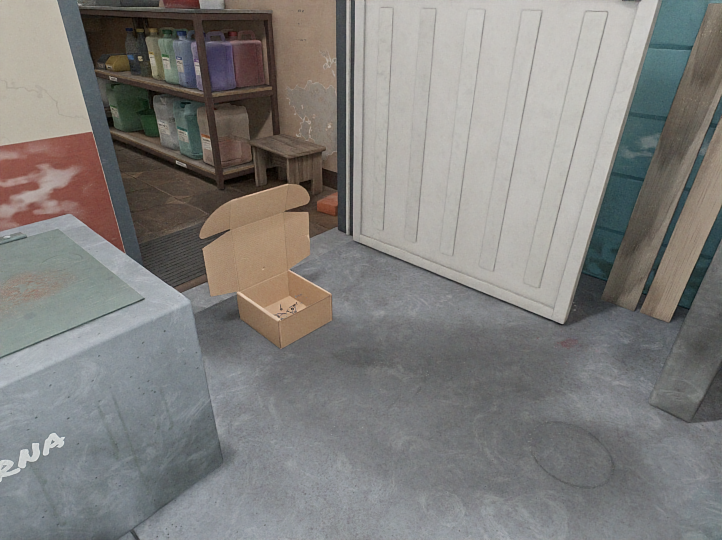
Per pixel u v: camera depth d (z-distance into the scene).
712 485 0.997
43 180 1.070
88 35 4.003
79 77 1.053
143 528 0.898
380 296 1.631
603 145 1.209
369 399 1.202
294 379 1.262
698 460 1.053
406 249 1.821
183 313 0.804
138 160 3.003
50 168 1.072
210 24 2.799
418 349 1.381
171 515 0.921
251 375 1.273
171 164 2.940
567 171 1.300
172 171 2.816
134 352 0.758
